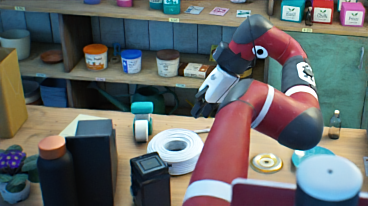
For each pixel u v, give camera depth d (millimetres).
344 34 2760
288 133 1148
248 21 1488
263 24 1492
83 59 3104
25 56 3050
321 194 624
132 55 2959
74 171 1354
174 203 1459
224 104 1095
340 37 2766
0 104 1618
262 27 1488
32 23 3226
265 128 1146
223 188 928
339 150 1745
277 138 1167
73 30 2960
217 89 1531
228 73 1540
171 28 3225
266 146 1735
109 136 1337
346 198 631
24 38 2992
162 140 1631
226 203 912
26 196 1429
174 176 1563
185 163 1559
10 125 1657
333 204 628
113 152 1450
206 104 1615
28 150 1624
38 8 2731
